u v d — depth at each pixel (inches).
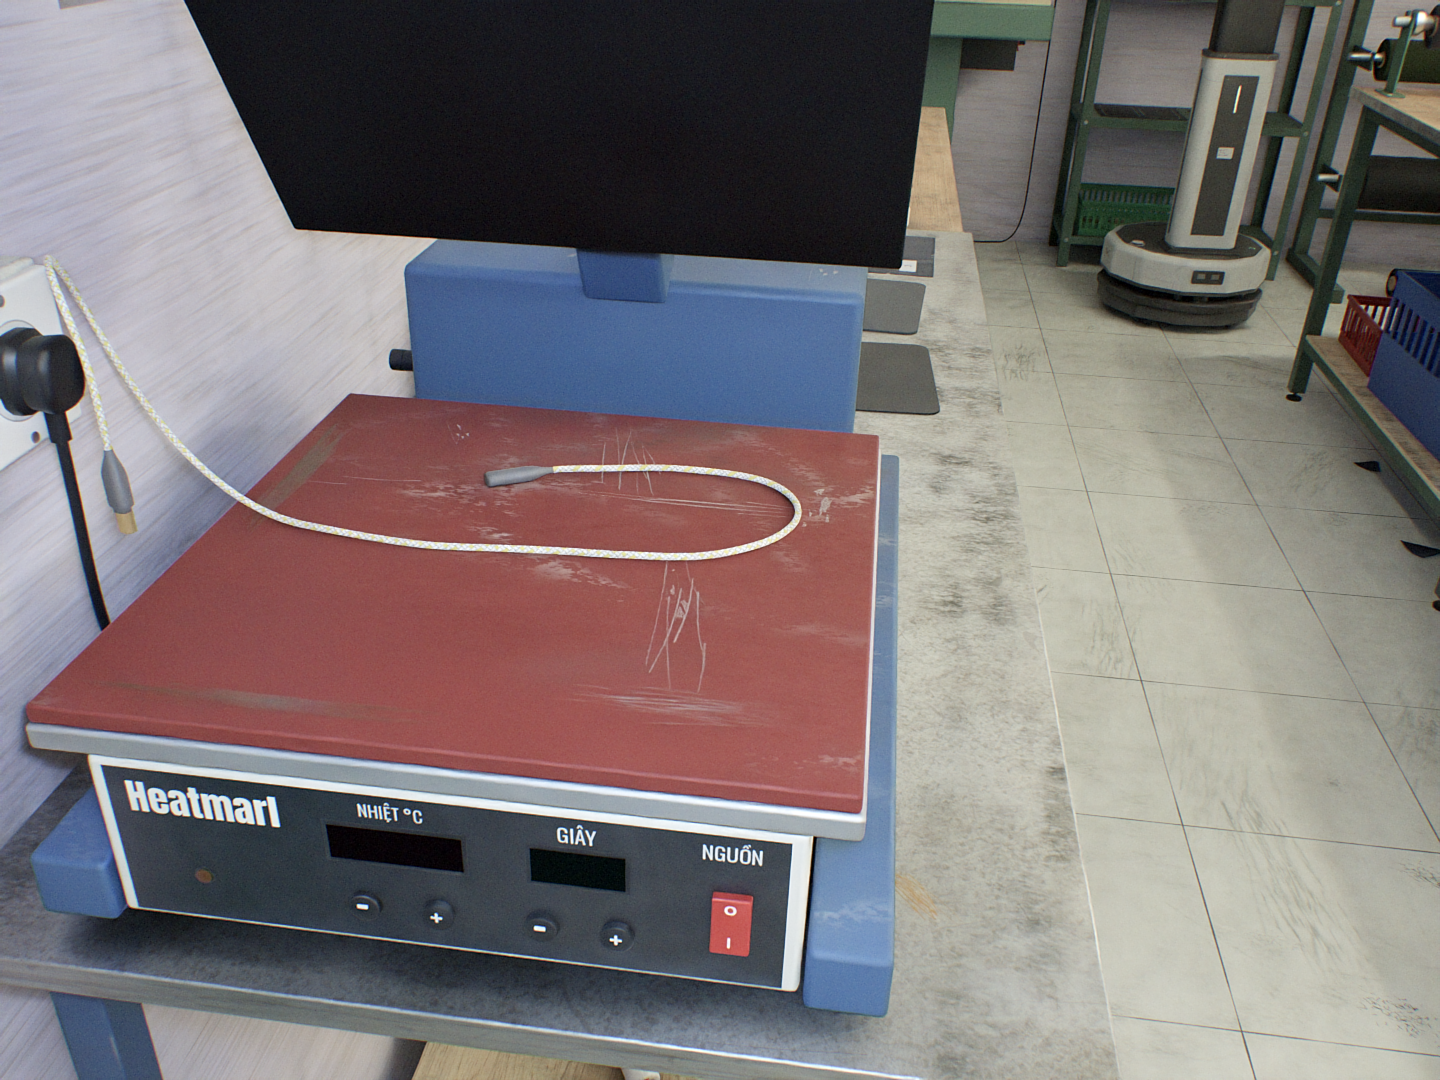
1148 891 72.71
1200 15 178.09
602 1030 22.93
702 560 27.04
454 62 25.48
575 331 36.02
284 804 22.36
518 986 23.76
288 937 24.66
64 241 27.53
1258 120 149.40
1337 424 134.89
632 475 30.62
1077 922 25.59
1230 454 127.22
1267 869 74.58
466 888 22.76
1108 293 164.18
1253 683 91.57
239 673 22.92
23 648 27.37
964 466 44.67
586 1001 23.49
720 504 29.38
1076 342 155.67
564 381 36.83
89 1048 27.28
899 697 32.27
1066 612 99.52
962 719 31.52
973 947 24.92
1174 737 85.63
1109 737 85.43
